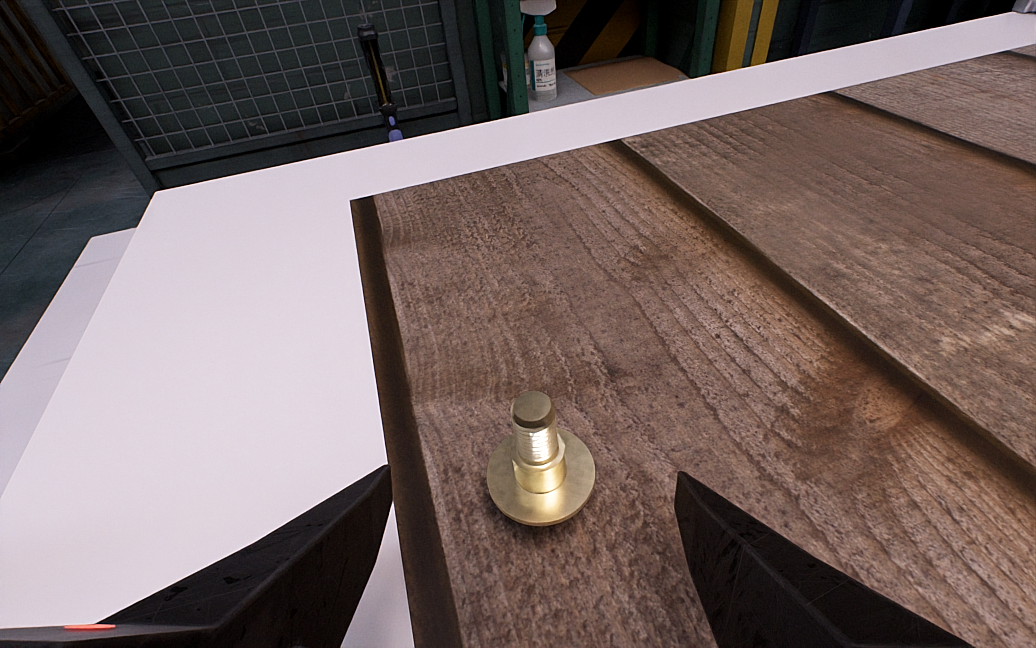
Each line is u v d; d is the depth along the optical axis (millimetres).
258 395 212
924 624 68
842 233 258
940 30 506
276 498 175
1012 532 143
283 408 206
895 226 258
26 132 3133
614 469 169
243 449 192
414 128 1537
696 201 294
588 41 1594
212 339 242
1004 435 166
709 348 206
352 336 235
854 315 213
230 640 67
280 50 1309
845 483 158
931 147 318
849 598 73
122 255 316
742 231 267
